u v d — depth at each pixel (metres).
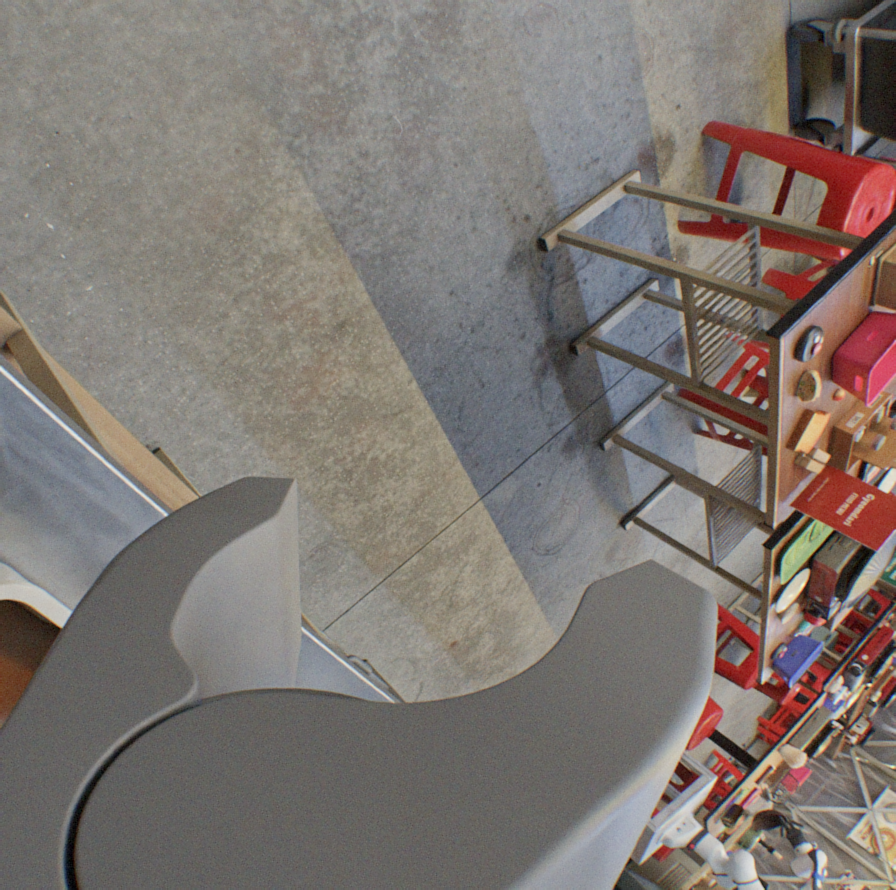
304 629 0.544
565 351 2.012
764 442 2.142
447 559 2.160
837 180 1.692
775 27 1.880
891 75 1.806
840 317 1.240
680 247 2.106
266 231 1.301
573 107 1.591
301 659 0.559
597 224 1.834
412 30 1.268
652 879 6.286
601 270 1.935
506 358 1.875
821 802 7.870
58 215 1.071
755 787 3.699
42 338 1.149
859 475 1.837
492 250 1.660
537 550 2.458
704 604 0.135
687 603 0.134
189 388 1.364
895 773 6.641
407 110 1.348
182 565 0.123
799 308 1.153
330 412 1.607
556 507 2.394
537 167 1.617
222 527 0.139
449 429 1.876
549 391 2.057
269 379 1.466
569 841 0.081
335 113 1.265
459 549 2.172
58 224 1.078
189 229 1.212
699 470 2.953
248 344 1.396
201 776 0.085
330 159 1.305
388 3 1.214
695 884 4.765
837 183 1.692
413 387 1.724
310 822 0.080
